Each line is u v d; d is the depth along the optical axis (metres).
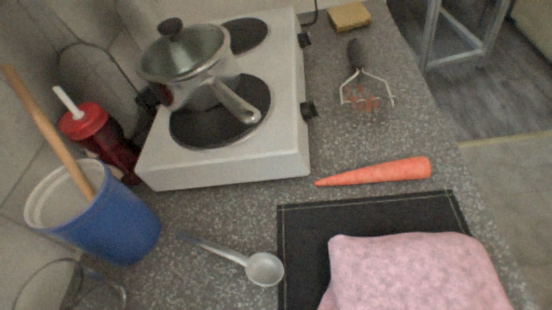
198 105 0.488
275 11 0.705
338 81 0.615
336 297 0.317
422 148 0.471
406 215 0.403
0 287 0.358
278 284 0.378
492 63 1.844
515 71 1.764
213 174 0.465
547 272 1.099
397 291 0.299
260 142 0.445
